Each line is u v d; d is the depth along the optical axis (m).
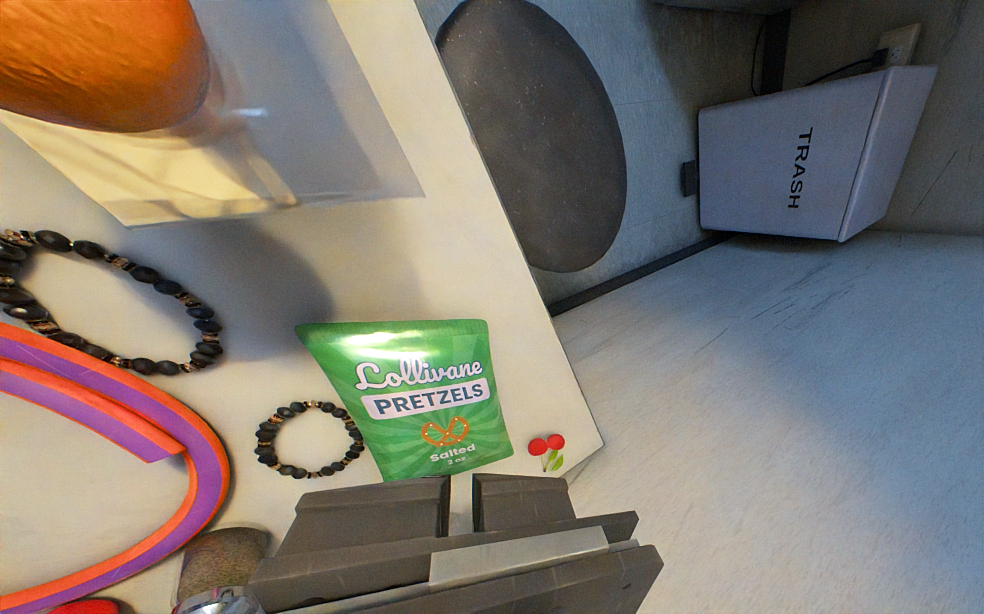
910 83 0.768
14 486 0.163
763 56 1.128
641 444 0.514
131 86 0.075
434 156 0.211
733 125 0.975
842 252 1.055
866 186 0.876
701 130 1.051
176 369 0.176
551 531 0.079
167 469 0.196
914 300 0.754
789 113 0.861
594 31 0.762
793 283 0.916
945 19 0.829
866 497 0.397
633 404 0.593
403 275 0.229
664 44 0.884
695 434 0.515
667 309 0.890
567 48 0.427
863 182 0.851
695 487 0.439
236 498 0.224
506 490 0.087
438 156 0.212
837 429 0.486
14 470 0.160
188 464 0.193
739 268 1.064
